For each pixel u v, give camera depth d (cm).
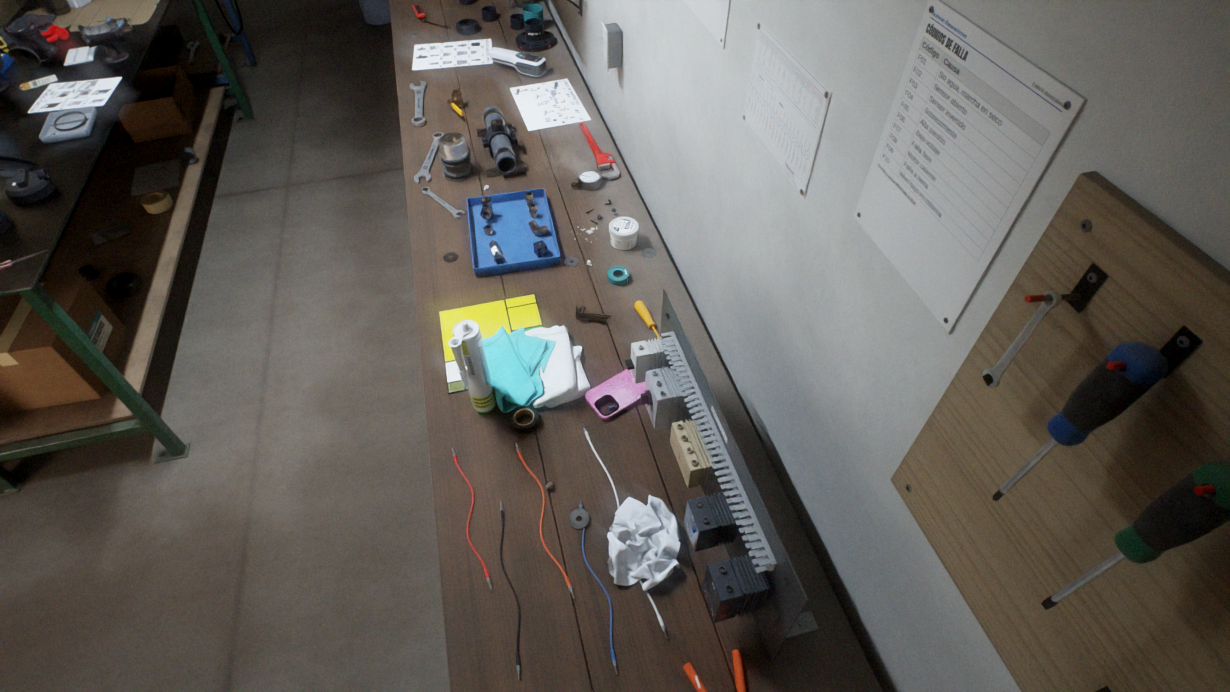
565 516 120.6
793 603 88.7
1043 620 64.8
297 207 327.5
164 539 210.4
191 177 309.2
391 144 364.6
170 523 214.1
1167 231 46.6
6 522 215.7
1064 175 55.0
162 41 390.8
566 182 191.0
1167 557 50.7
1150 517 46.0
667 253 169.0
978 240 65.5
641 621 107.8
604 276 163.7
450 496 123.9
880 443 91.1
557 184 190.8
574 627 107.4
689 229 154.9
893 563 94.0
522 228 176.7
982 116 61.9
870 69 77.3
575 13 232.8
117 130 339.6
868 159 81.1
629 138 193.0
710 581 96.0
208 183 343.4
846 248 89.9
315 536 209.9
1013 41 57.3
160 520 214.9
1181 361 46.6
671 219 167.5
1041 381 59.3
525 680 102.3
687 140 144.2
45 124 215.7
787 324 112.8
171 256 271.0
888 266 81.4
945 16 64.0
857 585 106.2
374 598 196.2
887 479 91.2
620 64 184.0
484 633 107.1
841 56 82.5
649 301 157.5
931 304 74.4
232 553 206.8
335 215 322.4
